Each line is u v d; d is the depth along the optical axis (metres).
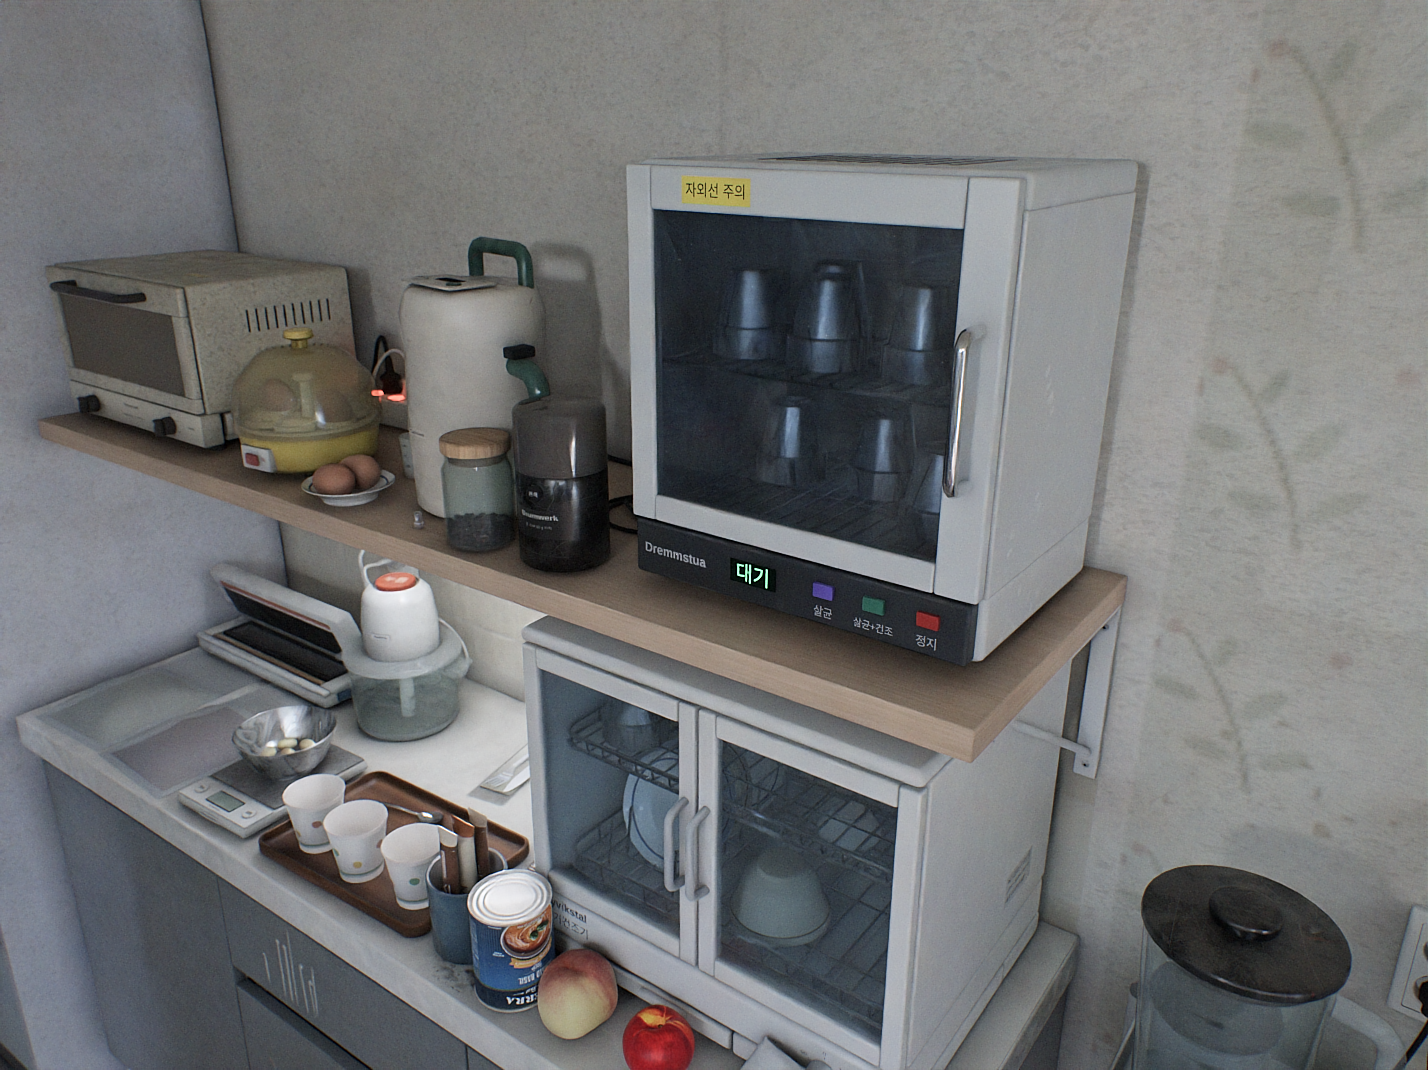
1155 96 0.989
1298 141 0.935
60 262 1.670
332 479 1.288
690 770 1.029
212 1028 1.671
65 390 1.713
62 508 1.747
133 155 1.721
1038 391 0.881
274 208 1.801
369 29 1.554
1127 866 1.222
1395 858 1.054
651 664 1.043
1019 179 0.765
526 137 1.439
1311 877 1.106
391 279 1.680
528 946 1.146
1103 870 1.242
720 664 0.978
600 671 1.070
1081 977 1.300
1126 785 1.195
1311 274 0.957
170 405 1.505
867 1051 0.996
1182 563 1.091
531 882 1.193
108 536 1.814
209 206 1.832
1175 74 0.975
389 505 1.314
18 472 1.685
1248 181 0.965
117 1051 1.965
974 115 1.088
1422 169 0.892
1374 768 1.041
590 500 1.097
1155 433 1.071
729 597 1.068
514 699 1.785
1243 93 0.949
